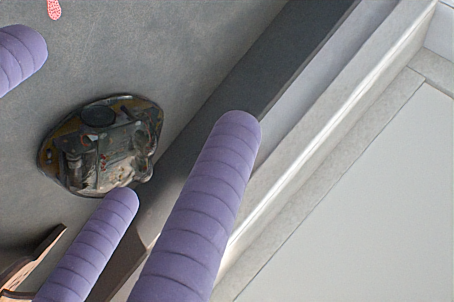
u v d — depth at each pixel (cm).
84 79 33.3
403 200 53.6
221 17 41.8
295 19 48.7
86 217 48.0
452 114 53.8
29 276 47.2
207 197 9.0
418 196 53.0
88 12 29.3
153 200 50.4
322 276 55.3
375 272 52.8
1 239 38.9
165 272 7.5
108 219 15.6
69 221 45.8
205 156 10.2
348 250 54.8
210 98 50.7
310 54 46.9
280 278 57.4
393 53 45.1
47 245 41.5
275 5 48.3
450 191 51.7
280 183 45.6
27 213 39.3
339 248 55.3
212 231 8.4
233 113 11.7
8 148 32.1
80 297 13.7
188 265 7.6
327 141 49.8
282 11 49.6
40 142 34.3
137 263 49.6
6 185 34.7
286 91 49.1
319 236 56.7
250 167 10.7
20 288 47.5
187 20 38.1
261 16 47.6
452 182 51.9
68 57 30.6
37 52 12.1
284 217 57.3
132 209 16.7
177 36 38.5
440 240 50.8
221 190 9.3
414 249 51.7
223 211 9.0
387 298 51.6
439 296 49.4
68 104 33.8
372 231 54.2
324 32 46.8
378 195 55.0
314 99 47.5
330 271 55.0
